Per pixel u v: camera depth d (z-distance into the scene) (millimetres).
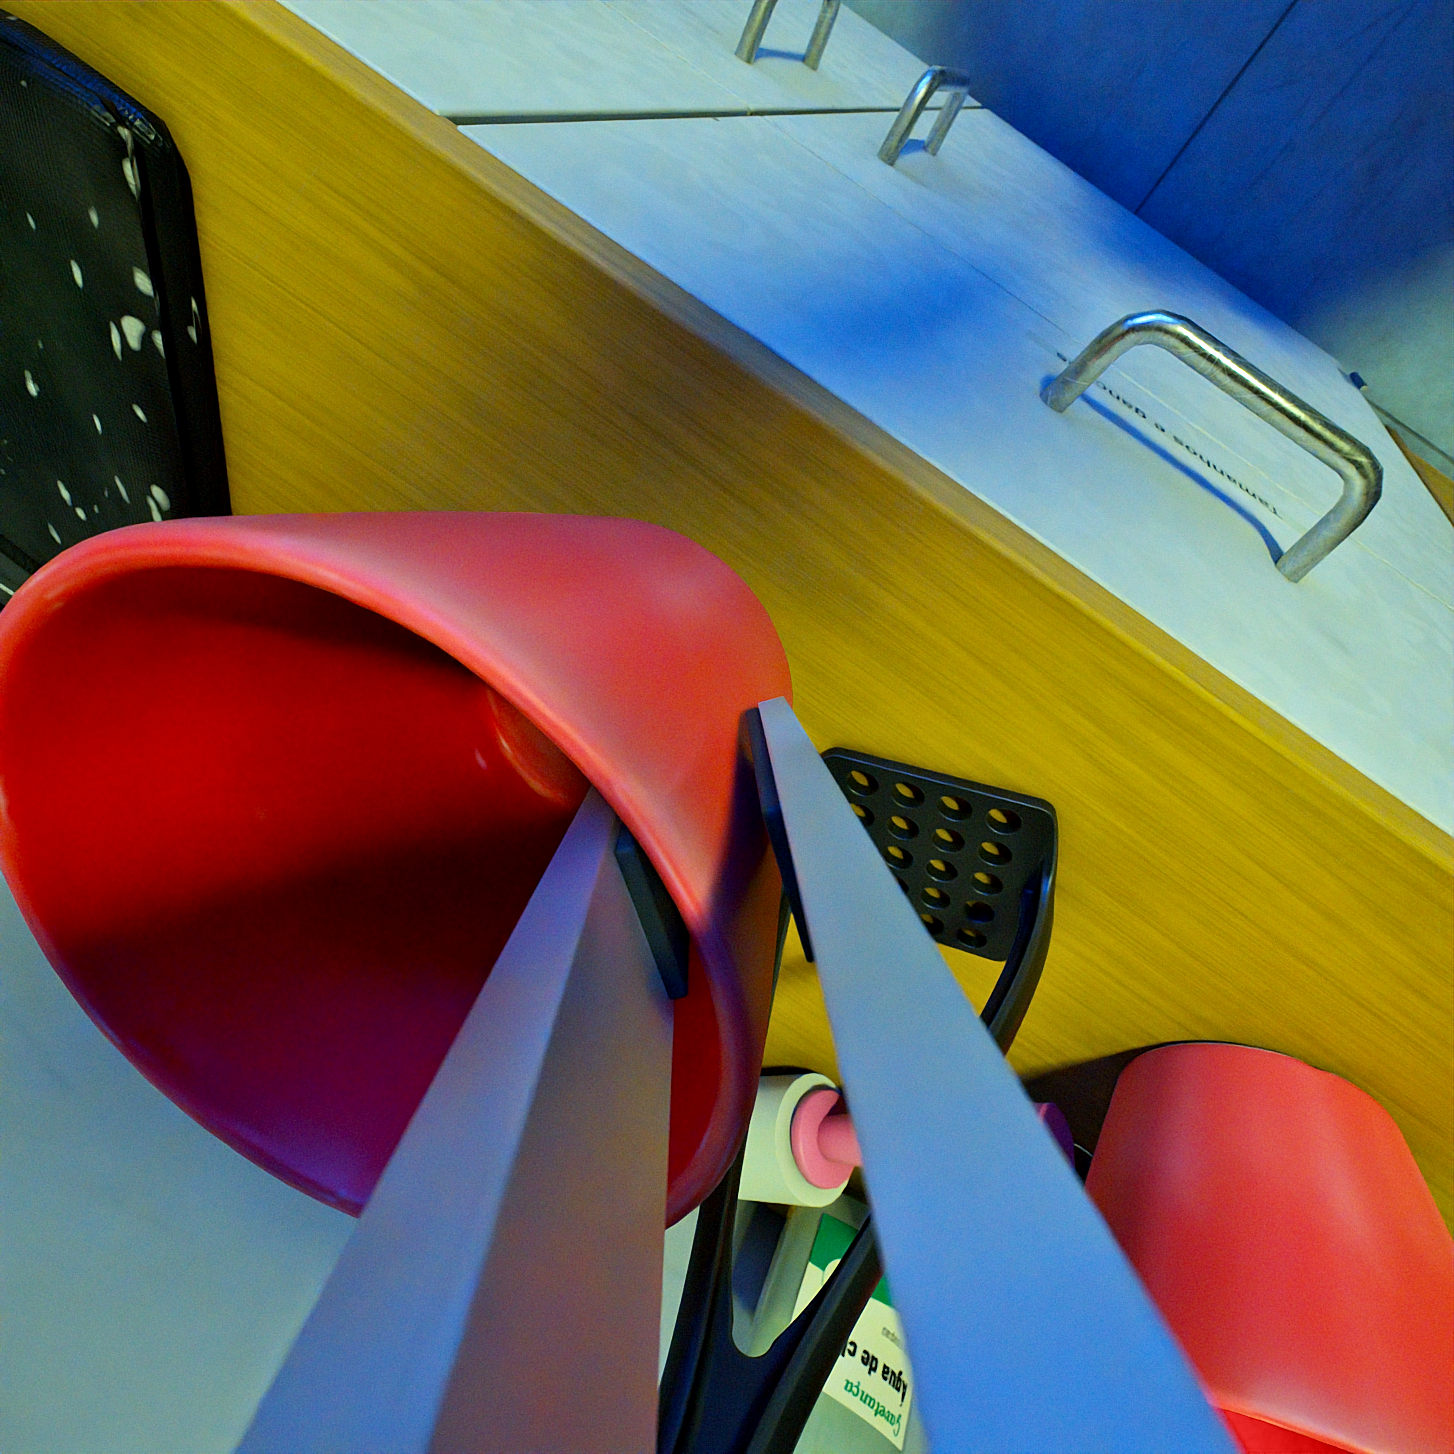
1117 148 768
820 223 258
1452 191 696
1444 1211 240
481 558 84
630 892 74
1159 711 180
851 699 215
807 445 176
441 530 89
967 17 755
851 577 192
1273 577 242
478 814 174
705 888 75
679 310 172
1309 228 747
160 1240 361
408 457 227
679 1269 443
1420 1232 188
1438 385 778
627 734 75
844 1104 339
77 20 185
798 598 202
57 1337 330
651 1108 61
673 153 235
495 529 99
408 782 163
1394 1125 218
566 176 188
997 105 784
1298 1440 217
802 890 53
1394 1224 187
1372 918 190
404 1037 136
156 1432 327
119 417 241
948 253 311
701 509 197
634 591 104
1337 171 717
